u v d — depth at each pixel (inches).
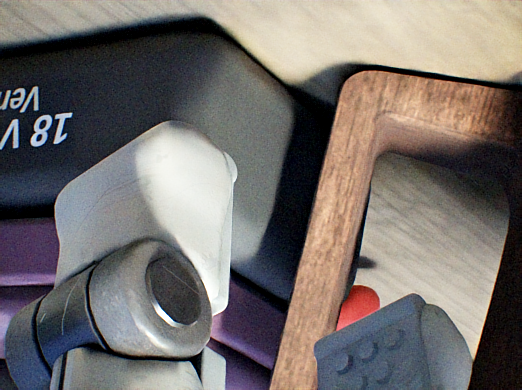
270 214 11.03
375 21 10.38
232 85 10.69
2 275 10.77
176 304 5.22
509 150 10.67
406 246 14.98
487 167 11.05
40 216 11.09
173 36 10.81
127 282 5.09
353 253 10.92
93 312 5.15
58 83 11.28
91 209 5.75
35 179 11.00
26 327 5.39
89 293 5.19
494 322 9.91
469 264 15.15
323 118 12.23
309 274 10.32
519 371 9.18
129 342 5.10
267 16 10.64
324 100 11.88
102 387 5.02
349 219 10.49
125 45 11.08
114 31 11.38
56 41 11.77
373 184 13.48
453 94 10.82
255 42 11.09
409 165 12.86
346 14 10.37
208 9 10.71
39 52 11.84
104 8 11.02
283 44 11.03
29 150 11.14
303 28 10.71
